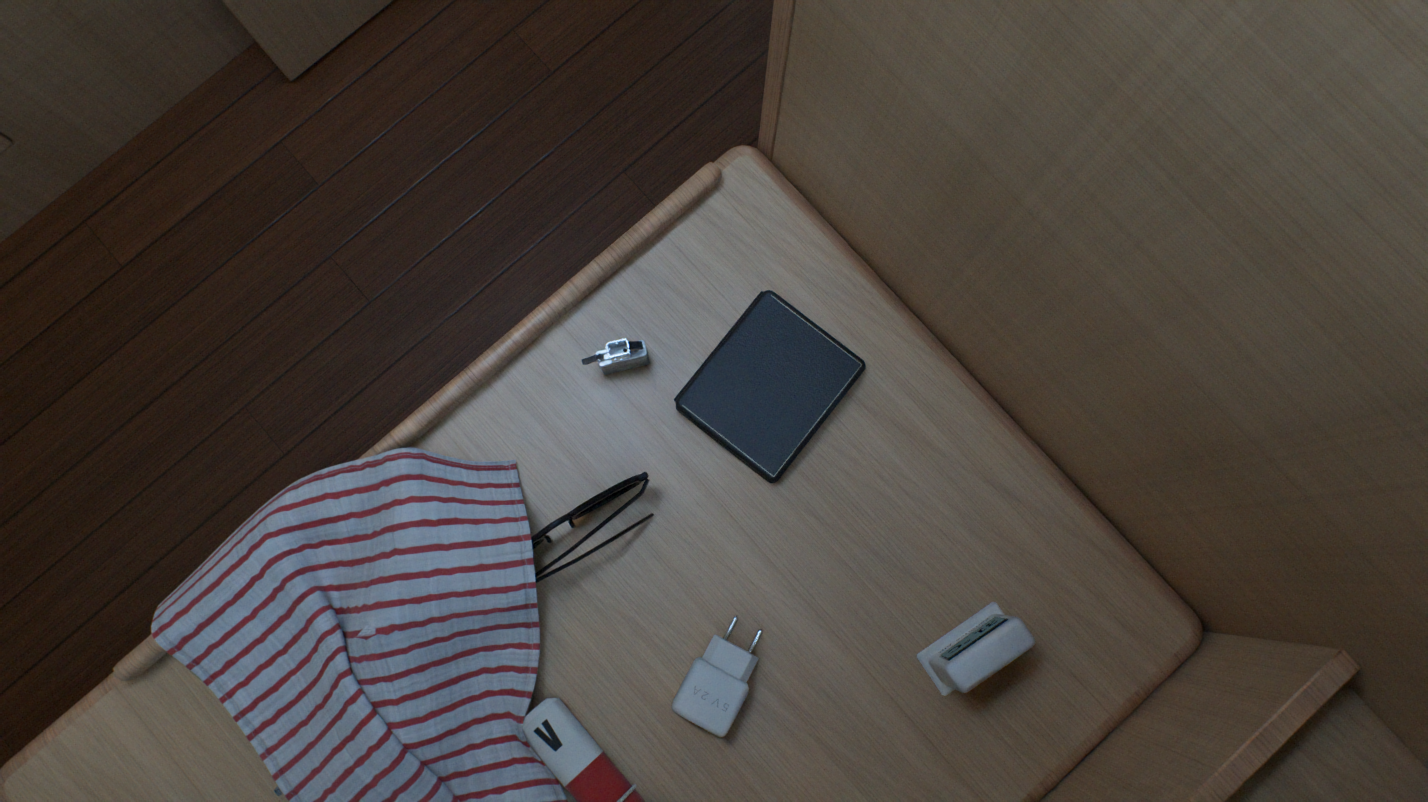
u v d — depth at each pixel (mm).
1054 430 729
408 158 1687
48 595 1587
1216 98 369
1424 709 576
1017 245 574
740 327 760
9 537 1600
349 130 1693
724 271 784
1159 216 447
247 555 729
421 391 1632
